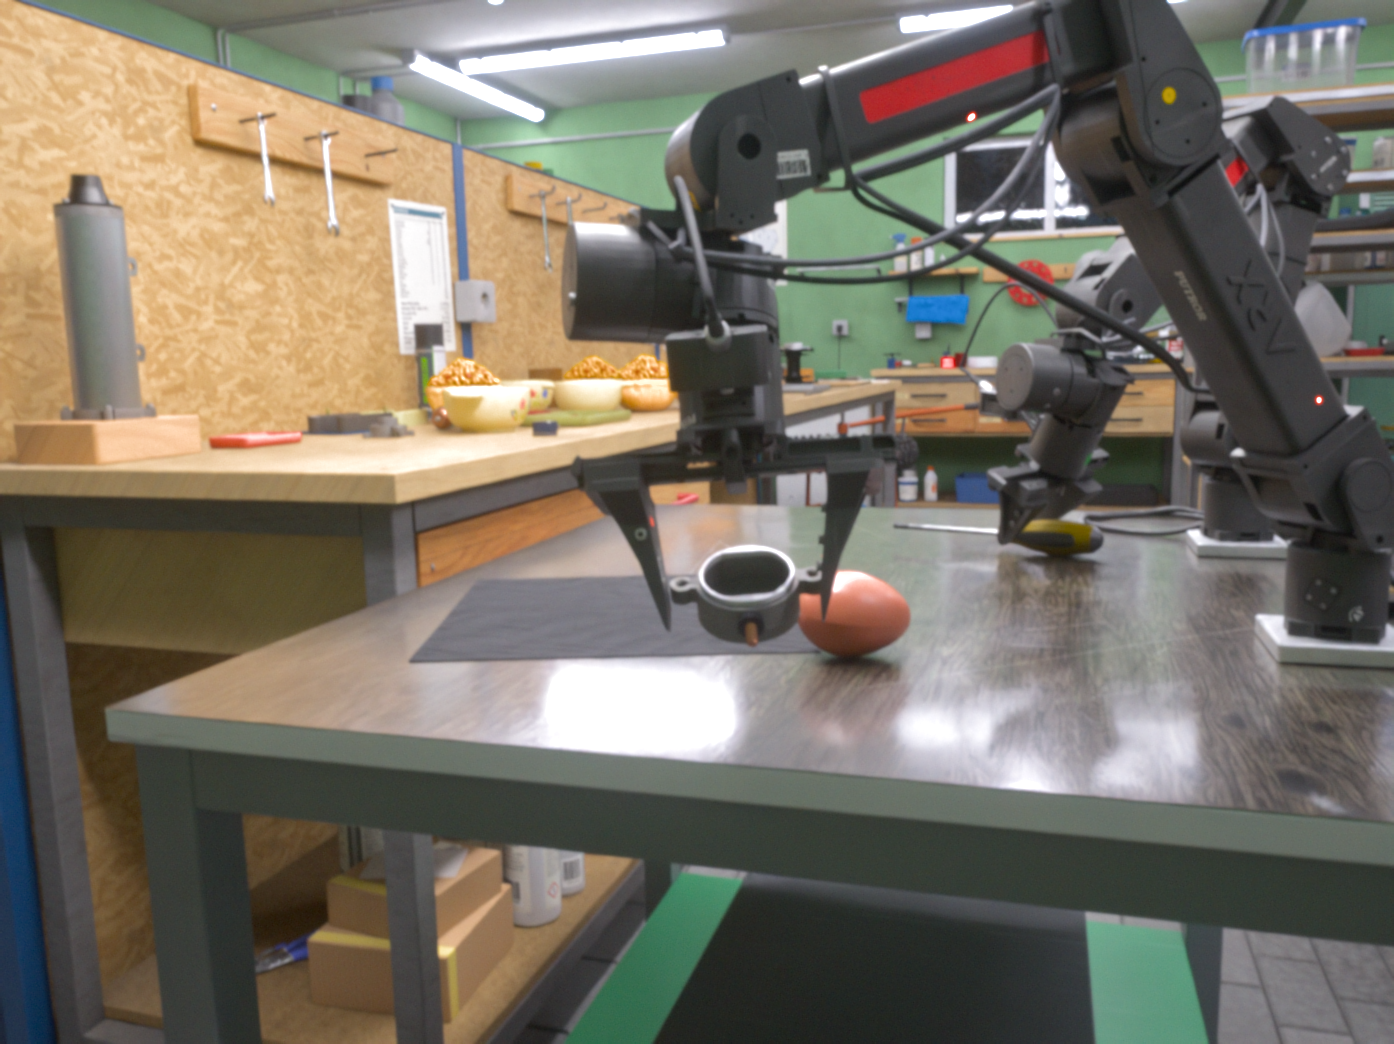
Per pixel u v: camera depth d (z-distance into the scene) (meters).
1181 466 4.827
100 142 1.510
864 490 0.602
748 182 0.572
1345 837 0.490
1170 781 0.534
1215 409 1.097
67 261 1.346
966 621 0.860
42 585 1.366
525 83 6.513
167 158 1.622
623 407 2.317
